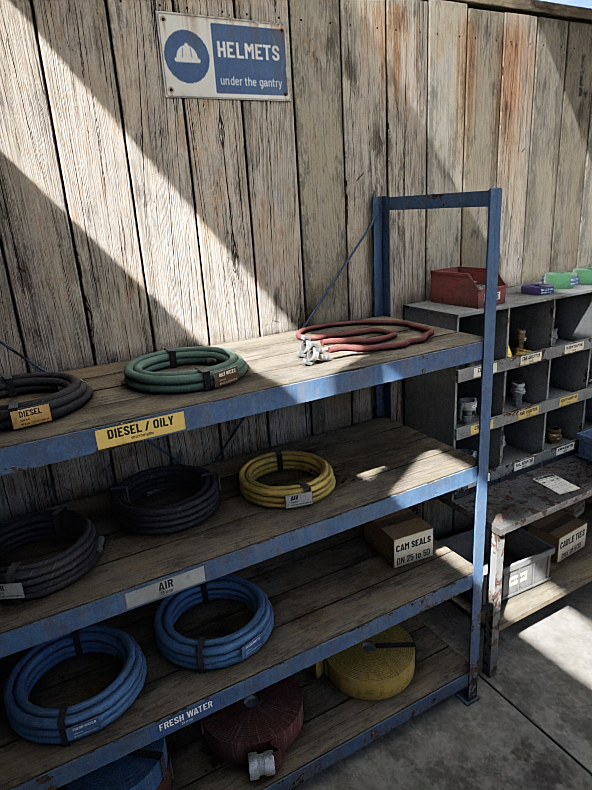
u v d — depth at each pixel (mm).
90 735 1465
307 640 1738
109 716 1488
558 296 2237
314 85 1877
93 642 1730
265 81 1792
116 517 1634
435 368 1669
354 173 2030
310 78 1865
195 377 1401
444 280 2191
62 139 1564
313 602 1902
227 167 1803
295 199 1944
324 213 2011
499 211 1633
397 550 2033
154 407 1320
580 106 2493
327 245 2049
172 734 1958
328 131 1942
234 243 1876
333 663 2112
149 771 1658
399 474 1837
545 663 2332
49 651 1672
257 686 1635
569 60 2396
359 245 2115
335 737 1909
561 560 2609
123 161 1652
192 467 1787
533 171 2452
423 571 2025
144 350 1819
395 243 2191
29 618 1277
